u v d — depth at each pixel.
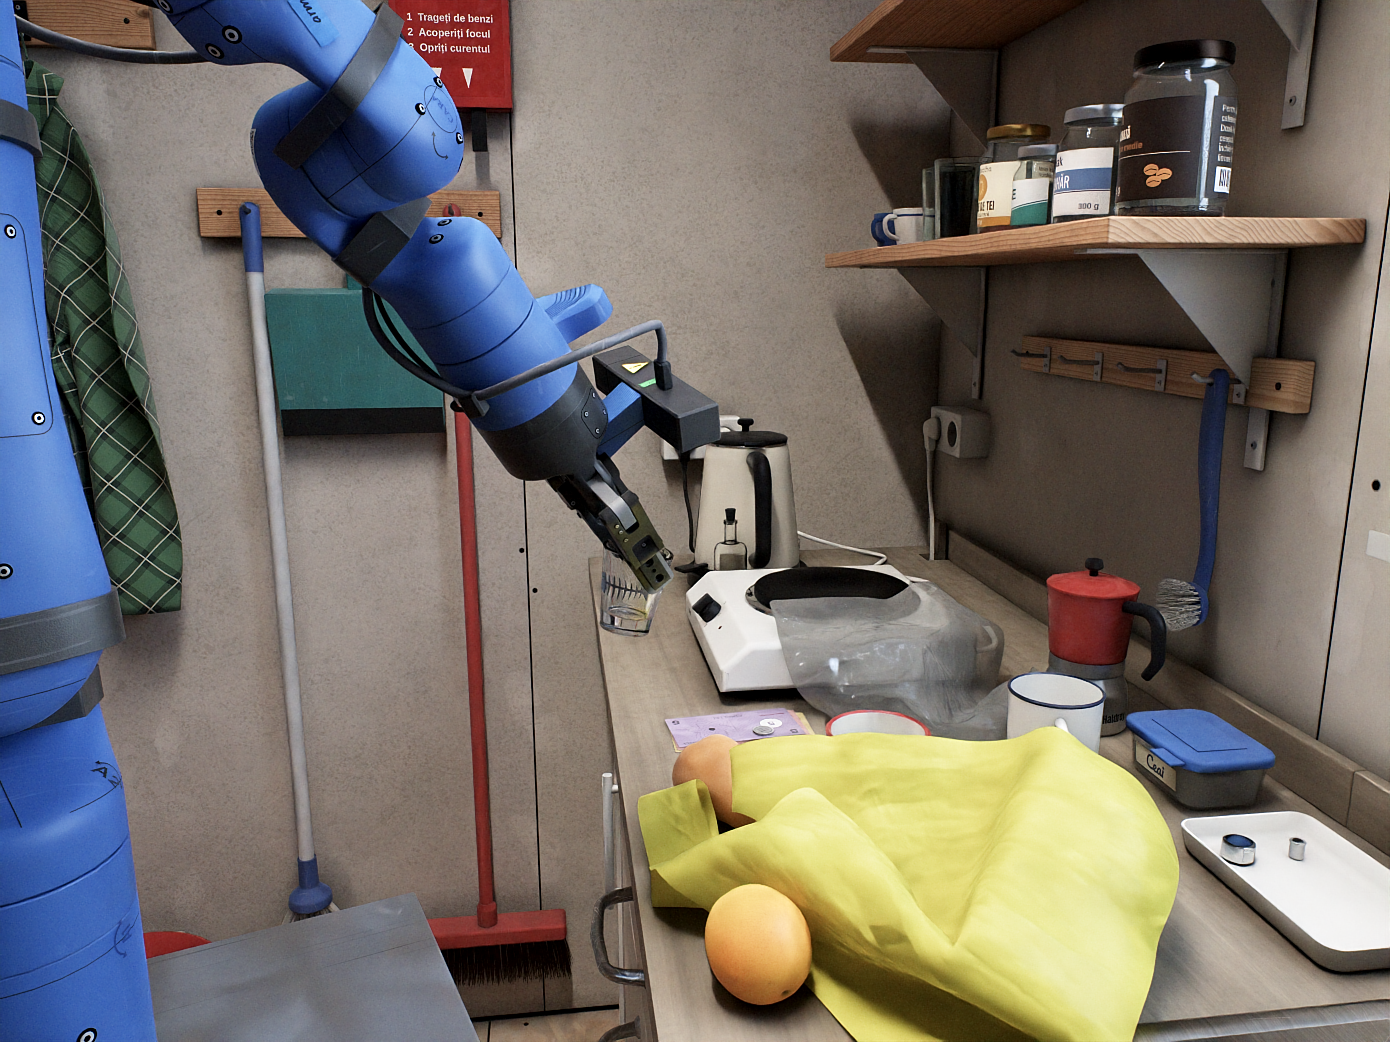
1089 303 1.277
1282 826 0.830
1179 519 1.107
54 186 1.491
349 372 1.595
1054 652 1.038
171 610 1.615
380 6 0.515
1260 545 0.981
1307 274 0.909
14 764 0.434
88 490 1.602
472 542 1.672
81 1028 0.432
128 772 1.741
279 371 1.580
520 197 1.631
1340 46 0.863
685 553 1.790
